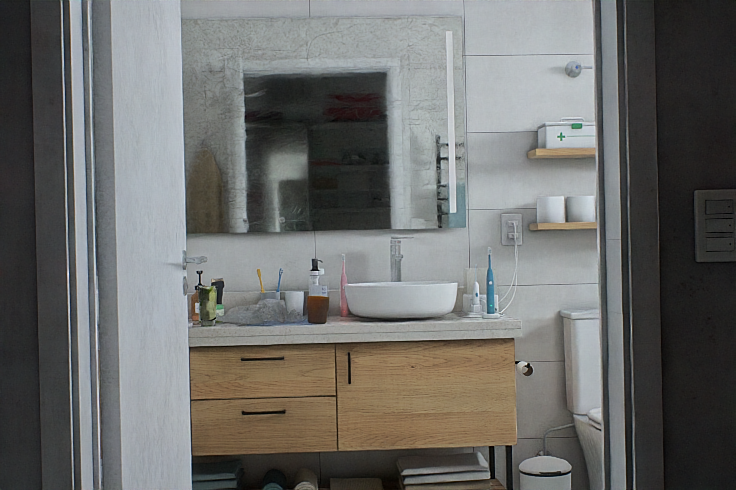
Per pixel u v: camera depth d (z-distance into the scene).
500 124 4.497
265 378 3.976
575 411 4.351
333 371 3.989
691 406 1.950
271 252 4.448
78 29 1.951
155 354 2.436
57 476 1.877
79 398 1.891
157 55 2.553
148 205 2.390
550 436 4.516
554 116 4.510
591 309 4.489
